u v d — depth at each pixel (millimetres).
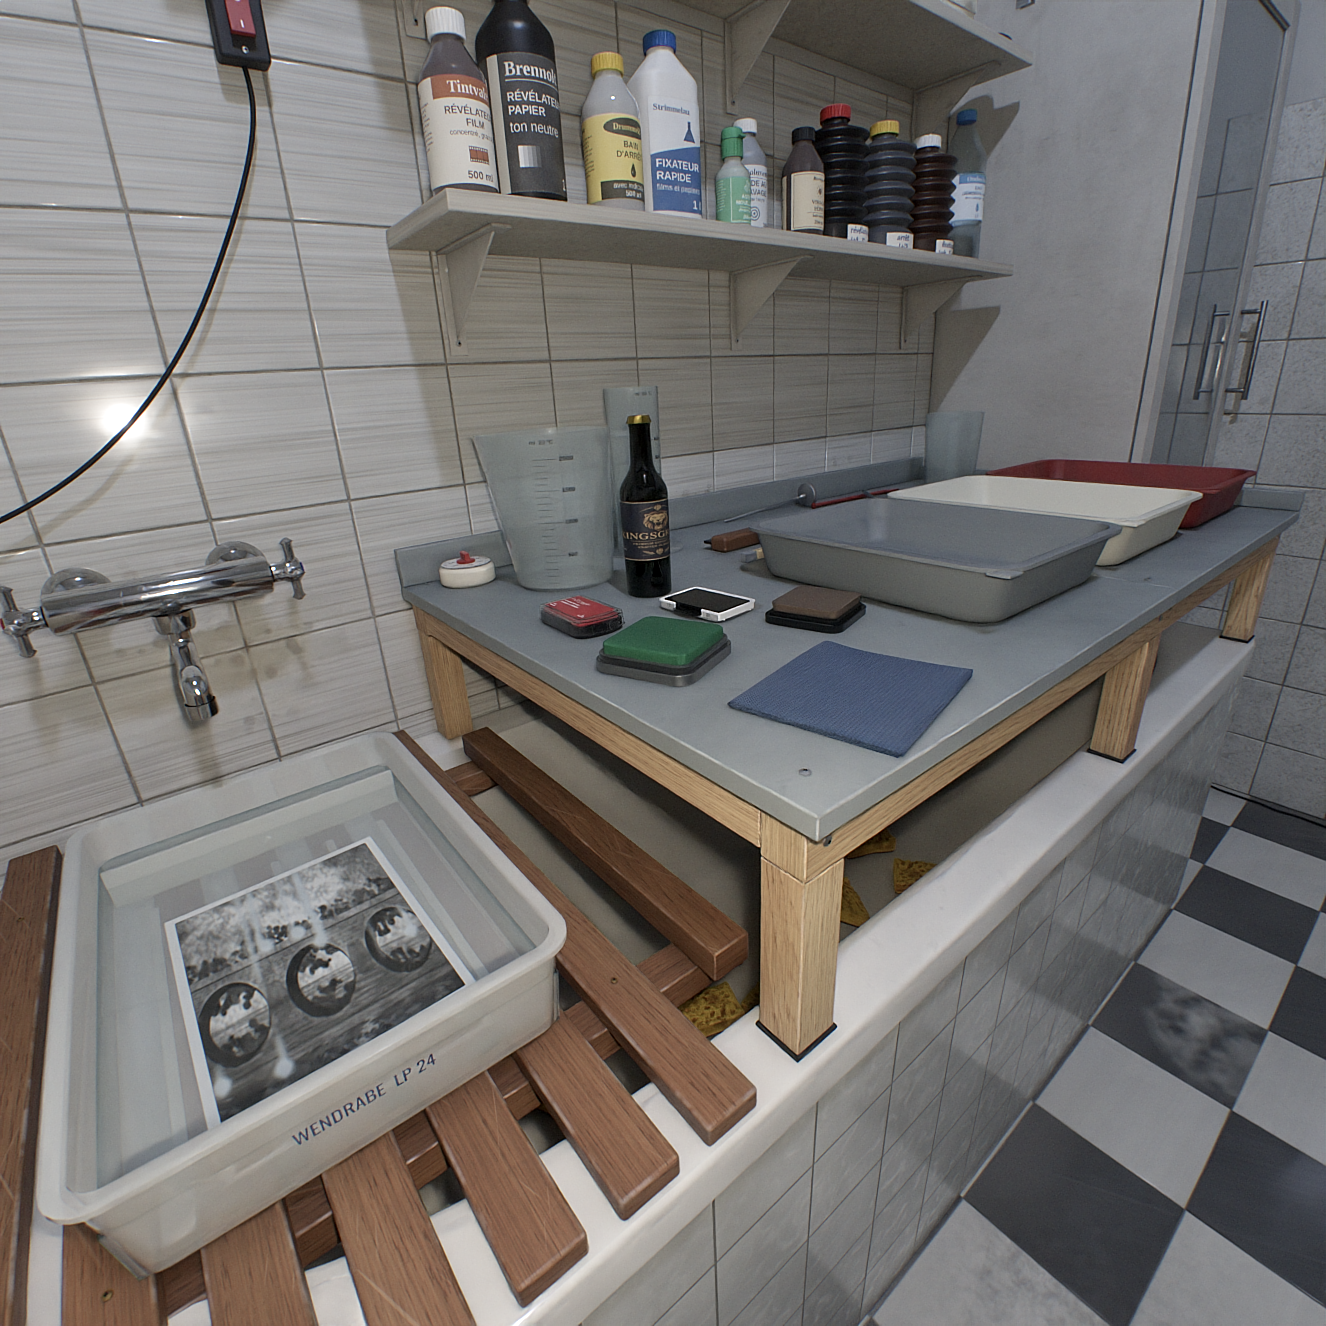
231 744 816
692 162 858
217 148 660
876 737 439
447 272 822
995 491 1107
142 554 713
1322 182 1272
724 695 522
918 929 575
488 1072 472
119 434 657
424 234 723
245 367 726
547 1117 870
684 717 491
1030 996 818
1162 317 1145
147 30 603
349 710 896
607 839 669
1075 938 884
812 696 501
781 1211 524
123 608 647
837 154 1008
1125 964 1177
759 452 1239
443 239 752
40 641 676
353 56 709
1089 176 1168
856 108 1168
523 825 1028
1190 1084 994
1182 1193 857
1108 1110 969
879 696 494
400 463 855
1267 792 1626
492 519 952
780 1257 550
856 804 392
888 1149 643
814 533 895
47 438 640
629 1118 417
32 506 629
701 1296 478
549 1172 407
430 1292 335
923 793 479
